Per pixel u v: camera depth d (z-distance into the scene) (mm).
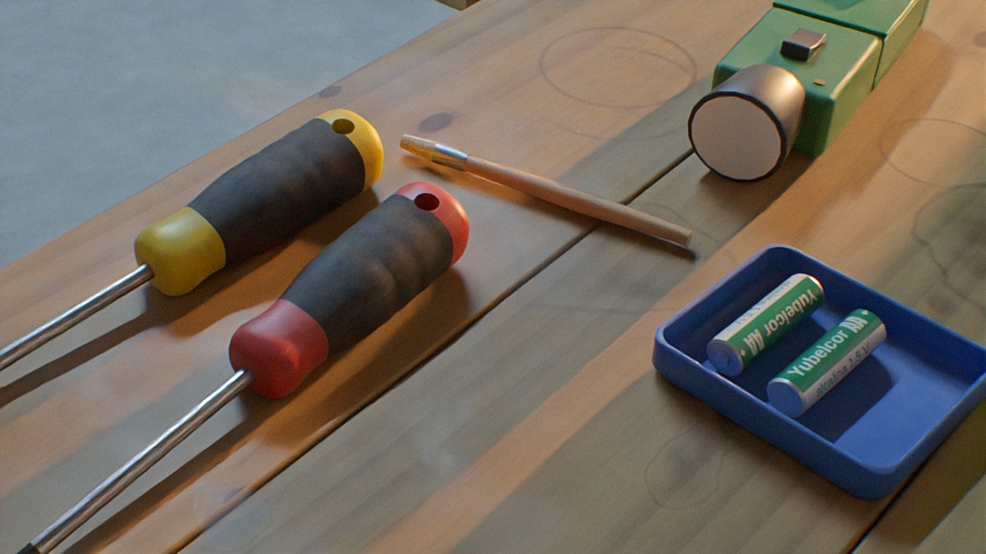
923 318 446
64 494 404
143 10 2440
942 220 514
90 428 425
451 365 449
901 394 437
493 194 523
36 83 2245
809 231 507
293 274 484
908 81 591
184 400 435
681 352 433
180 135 2132
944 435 417
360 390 439
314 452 418
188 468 412
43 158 2079
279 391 427
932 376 444
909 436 423
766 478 412
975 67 601
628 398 438
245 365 427
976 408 436
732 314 467
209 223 470
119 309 469
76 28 2387
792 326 449
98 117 2169
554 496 405
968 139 556
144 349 453
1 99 2206
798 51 544
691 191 526
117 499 403
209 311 468
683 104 575
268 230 480
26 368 445
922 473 414
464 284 481
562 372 447
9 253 1899
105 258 490
